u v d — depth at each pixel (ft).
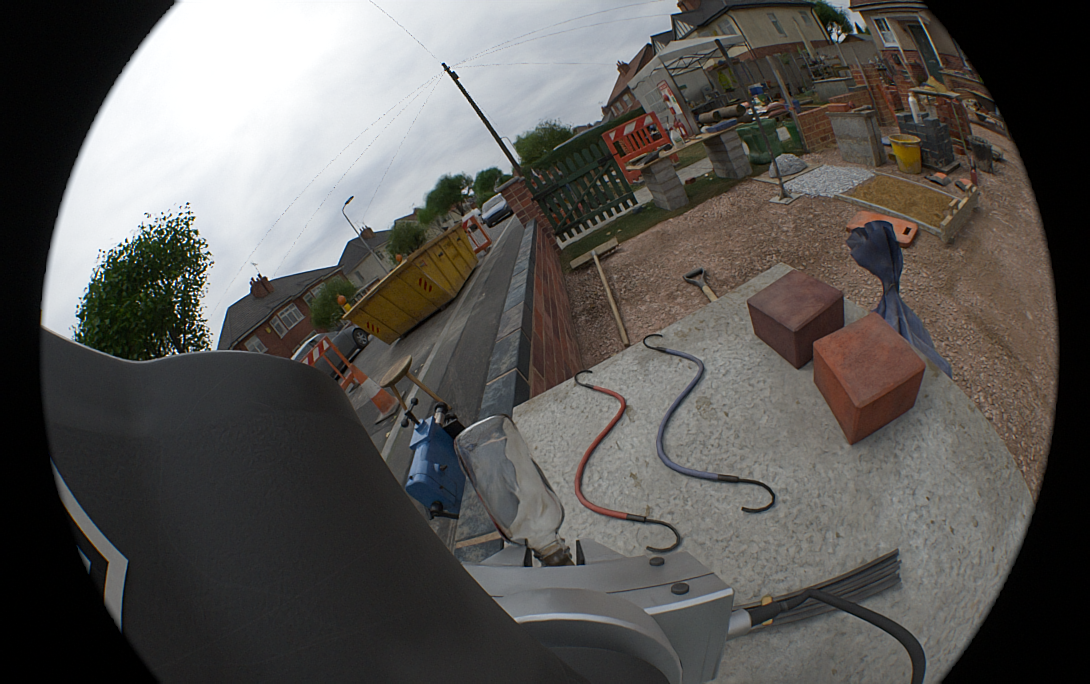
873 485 0.553
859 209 3.804
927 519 0.326
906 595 0.237
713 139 8.107
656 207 10.117
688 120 20.885
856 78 4.966
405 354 13.948
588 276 8.489
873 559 0.406
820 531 0.594
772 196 6.166
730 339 1.413
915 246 2.381
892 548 0.377
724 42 15.388
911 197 2.722
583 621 0.186
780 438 0.908
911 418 0.558
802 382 0.995
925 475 0.412
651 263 6.958
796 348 0.992
